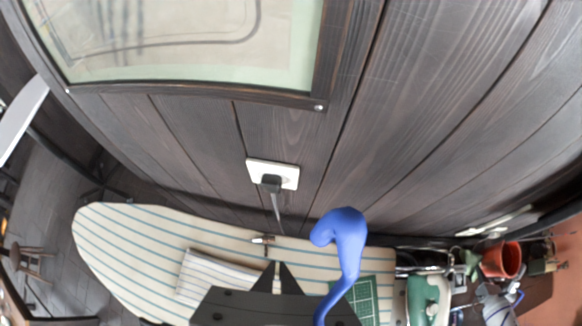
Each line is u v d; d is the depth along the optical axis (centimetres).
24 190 112.9
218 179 43.8
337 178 34.0
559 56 6.9
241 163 34.8
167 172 47.8
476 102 15.2
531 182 24.1
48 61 13.2
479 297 40.3
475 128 18.0
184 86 17.9
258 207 58.3
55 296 74.3
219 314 10.1
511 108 14.0
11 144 31.4
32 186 119.0
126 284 40.5
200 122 26.0
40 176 127.8
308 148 27.7
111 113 26.9
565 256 45.4
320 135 24.8
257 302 12.7
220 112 23.6
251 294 13.7
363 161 28.2
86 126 32.5
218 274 46.1
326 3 10.2
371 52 14.5
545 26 6.0
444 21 10.3
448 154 23.1
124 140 35.5
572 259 38.8
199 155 34.9
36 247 81.9
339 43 12.5
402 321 42.4
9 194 101.1
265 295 13.9
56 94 22.5
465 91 14.7
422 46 12.6
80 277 93.6
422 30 11.5
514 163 21.1
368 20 12.0
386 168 28.8
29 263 66.3
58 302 72.7
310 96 17.4
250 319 10.5
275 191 34.1
